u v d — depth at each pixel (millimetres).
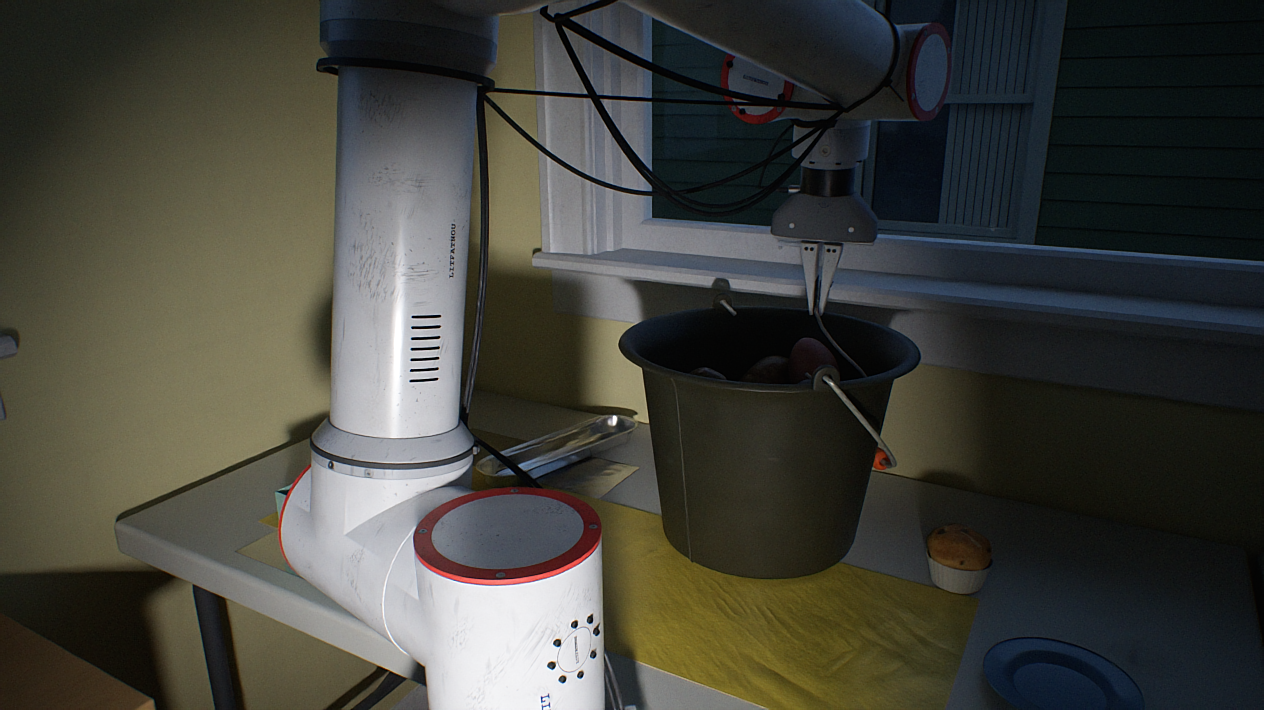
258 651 1349
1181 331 921
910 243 1145
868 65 675
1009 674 763
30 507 1025
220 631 1125
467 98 569
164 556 1034
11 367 985
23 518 1020
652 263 1254
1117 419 1017
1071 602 881
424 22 524
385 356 575
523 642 497
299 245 1303
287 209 1275
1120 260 1024
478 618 492
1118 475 1033
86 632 1107
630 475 1182
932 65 731
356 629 870
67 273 1022
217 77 1149
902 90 716
